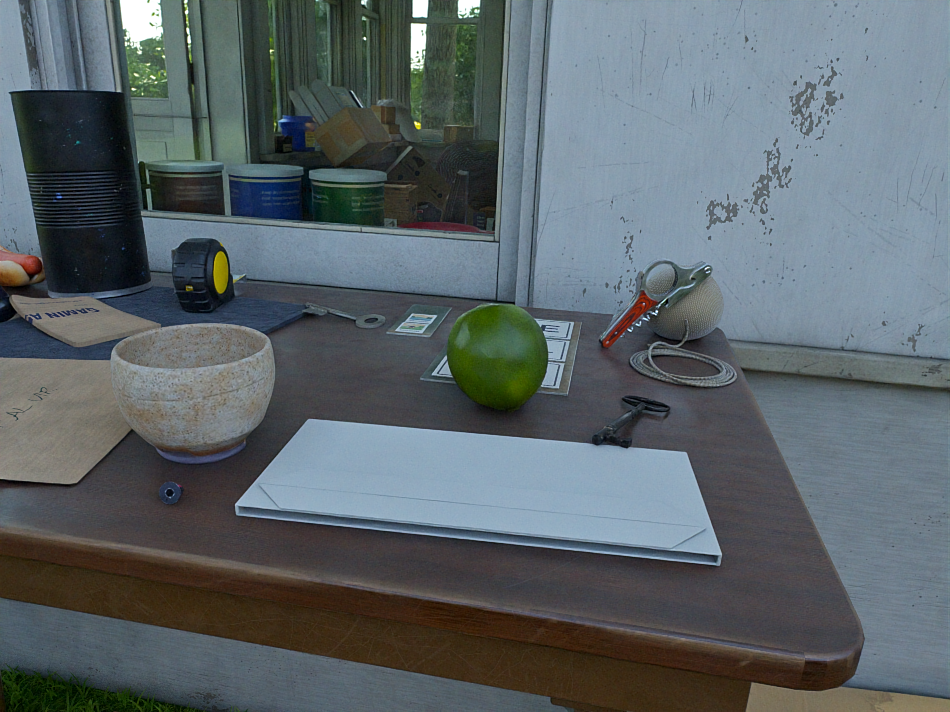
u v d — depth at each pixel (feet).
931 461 2.637
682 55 2.329
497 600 1.008
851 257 2.419
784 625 0.981
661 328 2.193
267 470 1.293
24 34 2.754
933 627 2.839
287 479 1.254
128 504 1.208
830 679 0.937
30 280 2.501
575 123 2.458
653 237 2.525
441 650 1.139
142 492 1.247
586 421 1.609
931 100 2.232
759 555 1.137
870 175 2.331
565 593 1.028
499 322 1.556
